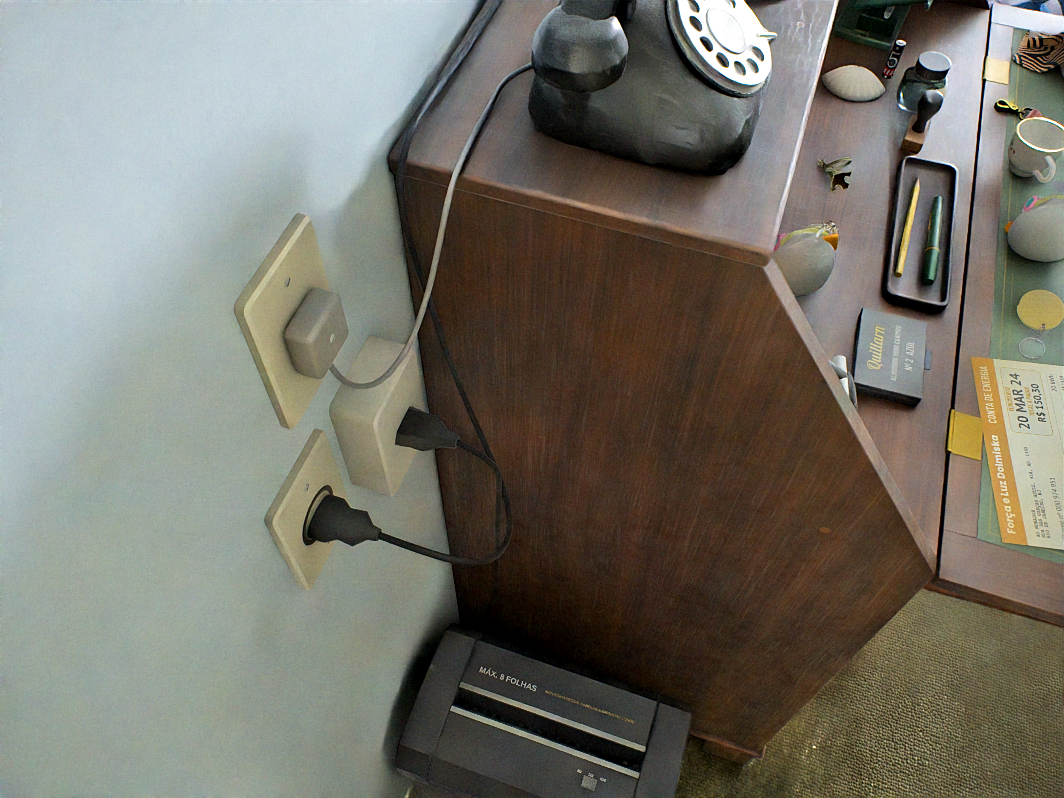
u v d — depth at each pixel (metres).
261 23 0.414
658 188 0.569
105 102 0.333
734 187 0.570
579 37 0.491
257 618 0.605
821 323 0.941
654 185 0.570
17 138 0.298
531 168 0.577
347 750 0.930
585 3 0.497
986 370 0.909
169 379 0.423
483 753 1.034
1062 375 0.906
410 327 0.741
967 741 1.447
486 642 1.108
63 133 0.317
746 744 1.341
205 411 0.463
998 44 1.217
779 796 1.396
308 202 0.507
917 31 1.231
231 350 0.471
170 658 0.503
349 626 0.813
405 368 0.643
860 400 0.888
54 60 0.304
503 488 0.721
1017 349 0.927
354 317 0.619
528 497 0.922
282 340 0.507
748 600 0.946
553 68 0.499
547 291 0.647
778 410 0.669
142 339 0.394
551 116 0.575
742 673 1.118
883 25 1.184
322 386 0.600
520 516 0.965
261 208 0.460
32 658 0.384
